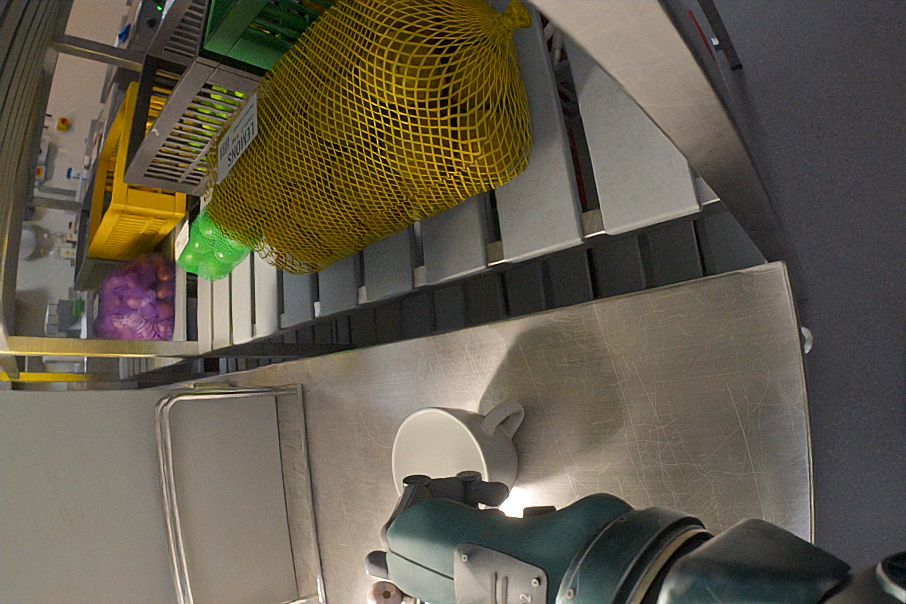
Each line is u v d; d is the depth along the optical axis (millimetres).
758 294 254
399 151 330
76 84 2822
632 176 312
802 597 89
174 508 430
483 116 310
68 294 2675
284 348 985
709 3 797
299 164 354
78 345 679
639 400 301
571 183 346
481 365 392
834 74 857
